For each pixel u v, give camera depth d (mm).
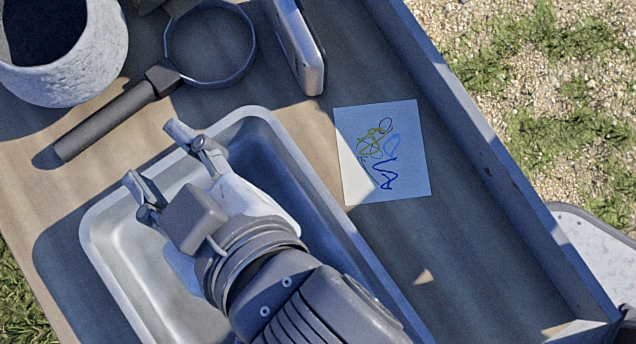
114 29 644
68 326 669
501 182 654
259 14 738
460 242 691
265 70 725
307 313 312
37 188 696
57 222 689
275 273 346
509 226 695
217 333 665
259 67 725
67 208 692
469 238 692
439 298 679
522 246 691
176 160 653
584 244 1291
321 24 736
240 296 347
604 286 1275
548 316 677
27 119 710
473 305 678
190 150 452
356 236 641
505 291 682
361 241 640
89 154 704
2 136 706
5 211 691
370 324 302
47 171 700
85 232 638
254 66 726
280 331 316
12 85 626
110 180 699
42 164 701
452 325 674
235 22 735
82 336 667
